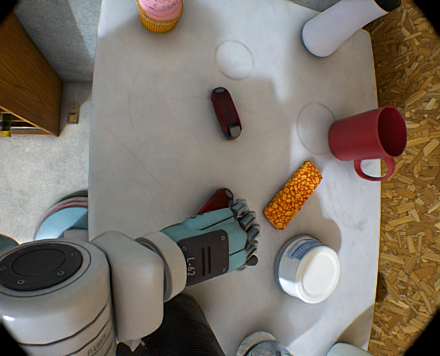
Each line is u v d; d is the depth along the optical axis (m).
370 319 0.433
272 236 0.359
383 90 0.512
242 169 0.346
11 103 0.577
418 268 0.422
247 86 0.352
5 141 0.919
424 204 0.422
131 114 0.298
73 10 0.552
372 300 0.434
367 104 0.437
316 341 0.386
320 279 0.332
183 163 0.318
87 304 0.079
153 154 0.306
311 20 0.361
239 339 0.338
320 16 0.341
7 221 0.913
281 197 0.350
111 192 0.288
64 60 0.820
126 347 0.147
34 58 0.690
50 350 0.068
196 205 0.322
